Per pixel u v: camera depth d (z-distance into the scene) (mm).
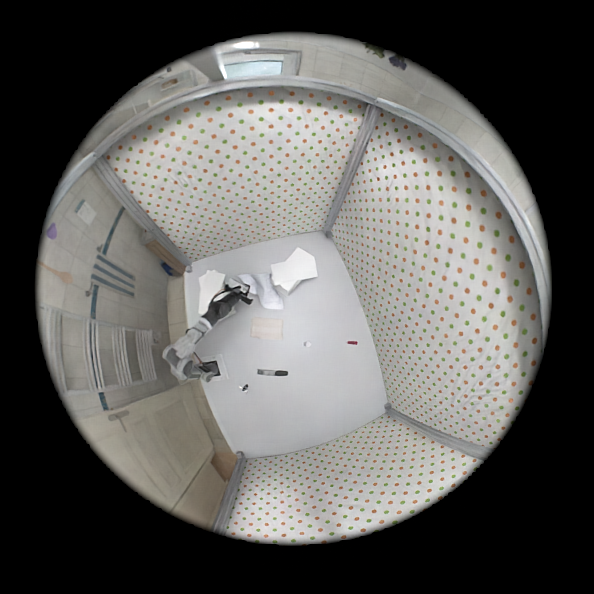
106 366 400
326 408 668
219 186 481
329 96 205
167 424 611
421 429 330
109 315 573
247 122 268
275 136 348
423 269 396
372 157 406
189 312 781
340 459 405
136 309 922
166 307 1447
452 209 220
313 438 594
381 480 182
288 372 728
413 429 381
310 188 641
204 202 523
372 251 652
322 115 283
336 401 684
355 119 293
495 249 127
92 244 408
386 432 474
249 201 619
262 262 914
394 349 622
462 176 141
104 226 513
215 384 665
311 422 634
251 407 643
